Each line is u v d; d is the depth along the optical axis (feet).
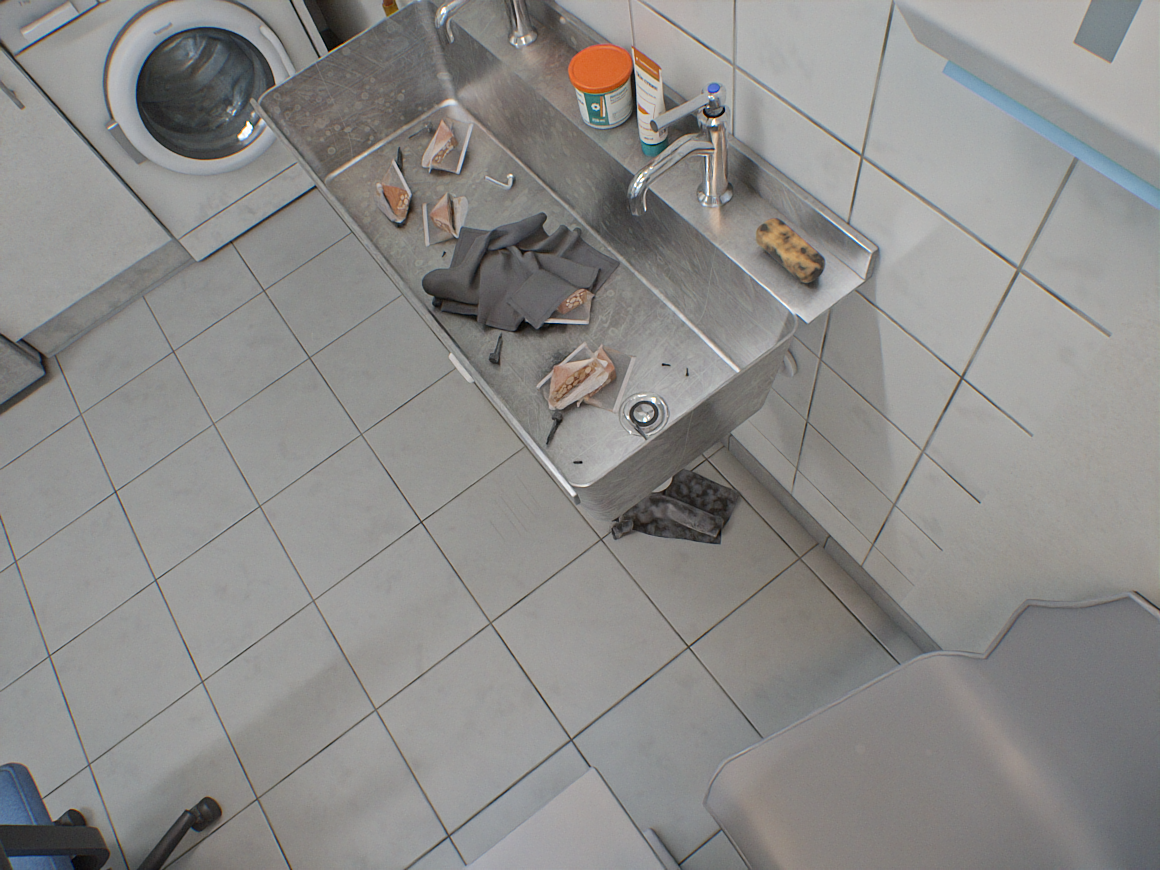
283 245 7.541
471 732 5.310
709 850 4.775
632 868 2.648
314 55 6.808
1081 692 3.087
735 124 3.223
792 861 3.385
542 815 2.766
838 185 2.908
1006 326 2.616
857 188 2.827
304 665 5.705
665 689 5.224
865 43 2.367
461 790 5.160
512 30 3.930
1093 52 1.350
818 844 3.395
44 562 6.454
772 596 5.369
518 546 5.828
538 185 4.378
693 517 5.534
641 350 3.810
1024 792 3.357
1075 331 2.372
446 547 5.919
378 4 6.415
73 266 6.740
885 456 3.916
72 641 6.097
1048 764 3.332
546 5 3.855
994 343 2.720
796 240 3.058
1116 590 2.983
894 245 2.851
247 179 7.260
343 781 5.307
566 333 3.923
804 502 5.293
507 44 4.006
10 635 6.212
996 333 2.679
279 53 6.327
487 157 4.537
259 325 7.159
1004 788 3.386
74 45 5.670
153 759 5.586
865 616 5.211
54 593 6.310
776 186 3.169
